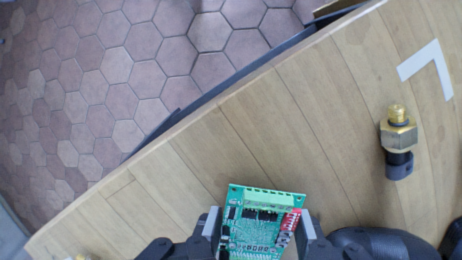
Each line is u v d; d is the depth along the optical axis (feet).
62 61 3.044
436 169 0.540
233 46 2.956
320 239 0.402
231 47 2.960
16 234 4.189
